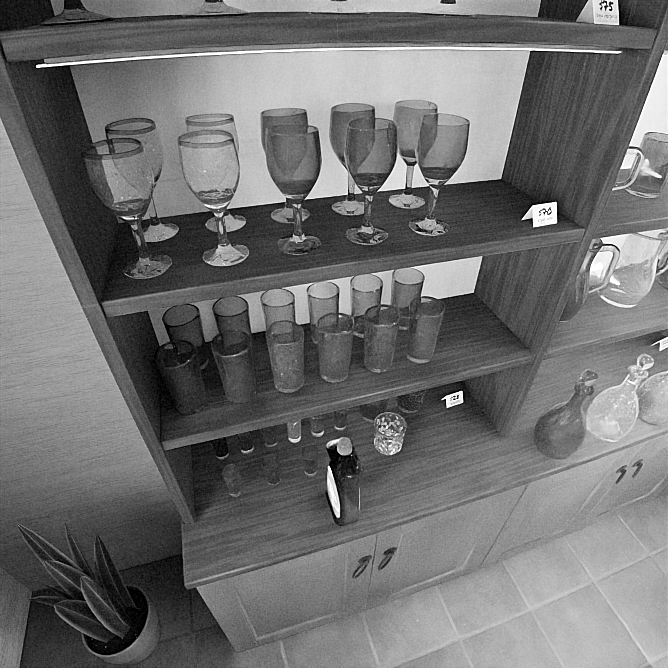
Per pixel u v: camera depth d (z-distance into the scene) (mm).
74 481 1217
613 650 1379
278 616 1210
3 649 1270
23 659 1343
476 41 524
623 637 1409
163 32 425
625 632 1421
